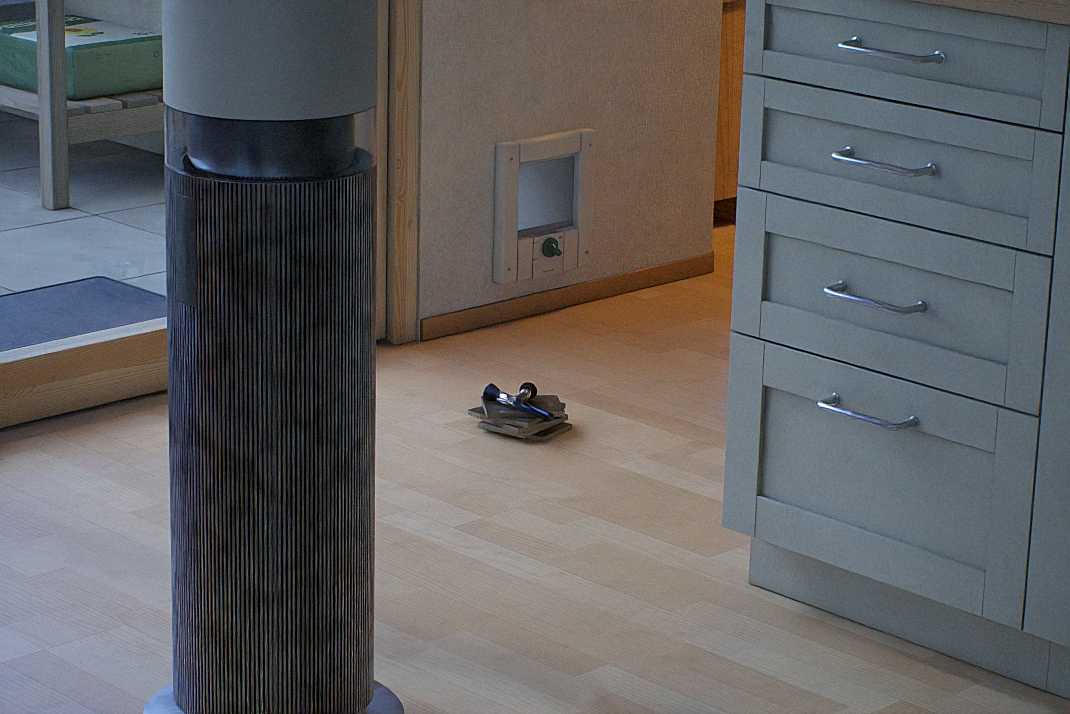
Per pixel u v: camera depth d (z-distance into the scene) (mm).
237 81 2825
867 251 3321
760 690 3313
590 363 4689
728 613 3560
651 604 3584
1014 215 3153
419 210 4733
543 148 4876
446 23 4674
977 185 3189
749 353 3497
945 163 3218
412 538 3809
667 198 5199
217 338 2915
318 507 2980
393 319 4752
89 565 3673
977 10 3109
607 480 4077
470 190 4808
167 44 2880
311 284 2900
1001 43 3126
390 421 4337
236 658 3019
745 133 3431
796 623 3531
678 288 5207
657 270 5210
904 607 3470
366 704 3119
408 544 3785
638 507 3961
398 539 3803
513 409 4272
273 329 2902
